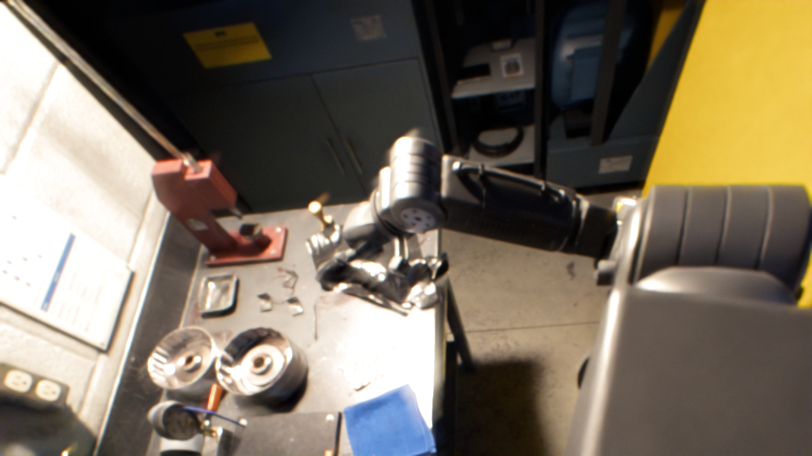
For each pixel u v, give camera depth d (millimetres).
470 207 402
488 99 2339
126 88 2777
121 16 1315
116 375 792
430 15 1394
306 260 958
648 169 1848
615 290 143
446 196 392
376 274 859
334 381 846
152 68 1445
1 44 633
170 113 2635
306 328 897
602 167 1834
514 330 1847
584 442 129
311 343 883
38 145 677
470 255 2007
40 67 685
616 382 131
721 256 178
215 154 1761
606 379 132
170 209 854
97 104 776
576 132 2182
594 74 1547
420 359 840
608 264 230
